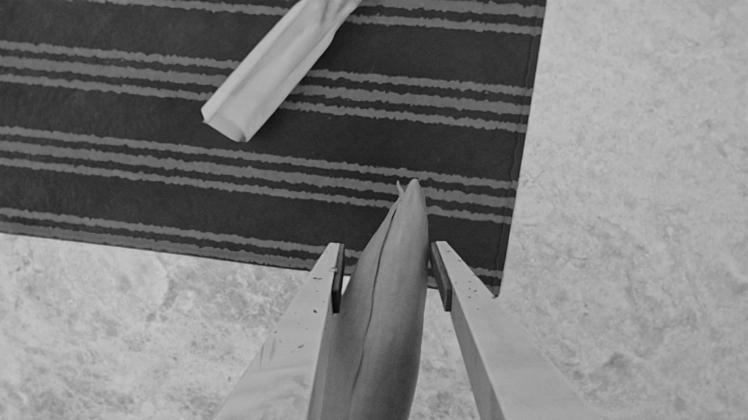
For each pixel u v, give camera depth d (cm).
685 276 34.3
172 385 38.9
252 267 37.0
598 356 35.6
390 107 34.4
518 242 35.0
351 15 33.8
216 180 36.2
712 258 33.9
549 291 35.3
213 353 38.2
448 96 33.9
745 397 35.0
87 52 35.8
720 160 33.0
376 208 35.4
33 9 35.7
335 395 12.1
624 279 34.7
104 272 38.2
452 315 12.1
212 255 37.0
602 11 32.5
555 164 34.1
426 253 14.6
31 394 40.3
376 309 13.0
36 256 38.5
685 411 35.5
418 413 37.4
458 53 33.5
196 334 38.2
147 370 39.0
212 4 34.5
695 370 35.1
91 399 39.8
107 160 36.7
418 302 13.5
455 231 35.1
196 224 36.8
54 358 39.6
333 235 35.9
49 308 39.0
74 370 39.6
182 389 38.9
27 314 39.3
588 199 34.2
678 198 33.6
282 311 37.3
